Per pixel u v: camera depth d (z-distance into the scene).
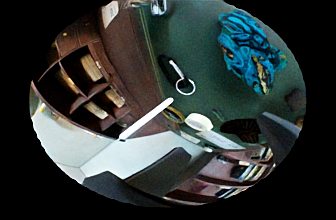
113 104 0.522
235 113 0.093
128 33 0.083
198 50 0.064
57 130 0.182
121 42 0.114
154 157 0.633
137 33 0.078
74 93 0.287
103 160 0.532
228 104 0.092
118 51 0.151
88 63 0.195
